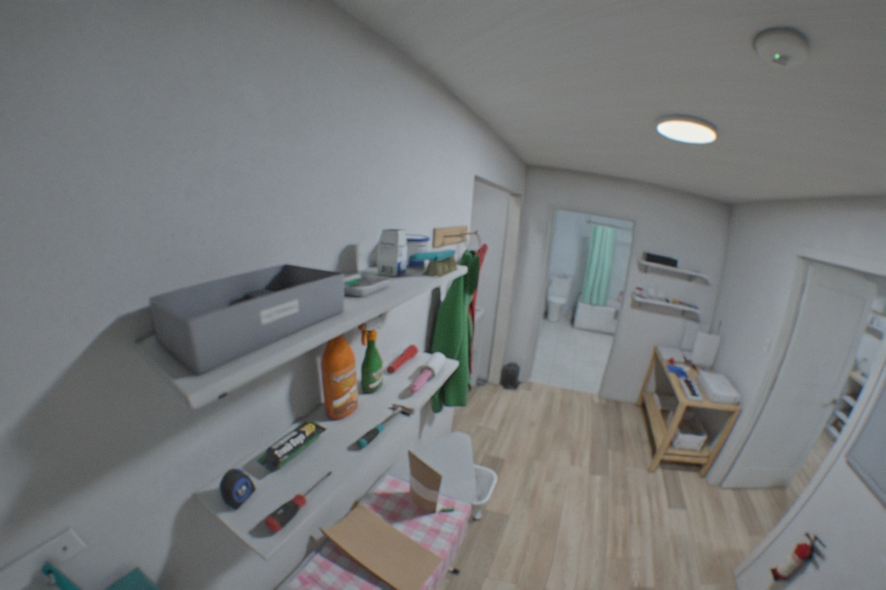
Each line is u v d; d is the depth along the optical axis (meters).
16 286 0.147
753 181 1.340
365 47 0.673
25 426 0.148
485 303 3.524
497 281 3.418
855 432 0.565
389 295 0.682
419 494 1.011
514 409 3.176
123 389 0.311
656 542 1.437
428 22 0.636
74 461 0.210
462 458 1.319
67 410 0.214
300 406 0.743
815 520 0.600
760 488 1.585
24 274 0.157
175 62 0.278
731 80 0.513
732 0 0.250
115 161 0.253
